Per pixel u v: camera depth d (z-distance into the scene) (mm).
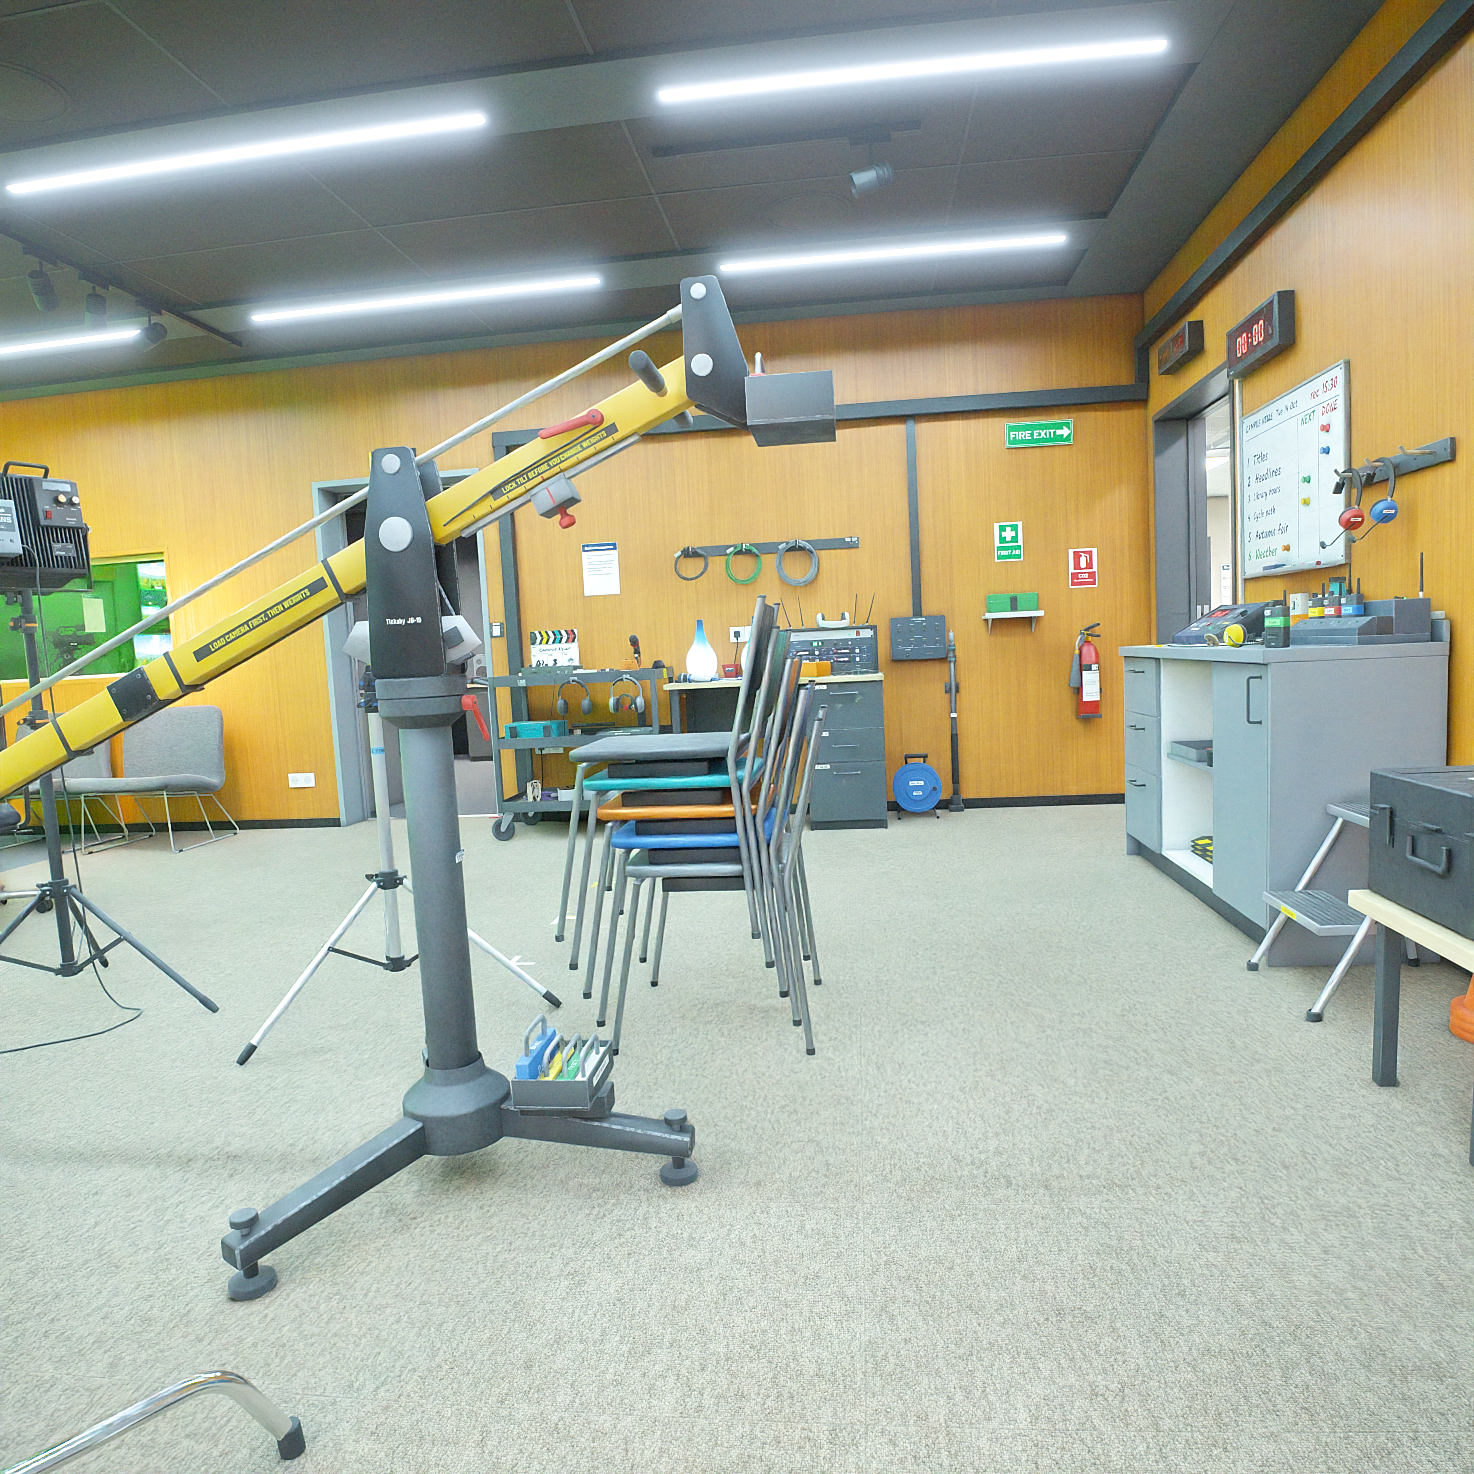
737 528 5554
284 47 2770
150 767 5790
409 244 4196
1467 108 2395
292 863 4941
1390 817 1922
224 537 5908
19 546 2620
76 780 5332
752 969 2974
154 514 5945
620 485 5604
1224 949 2915
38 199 3487
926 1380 1268
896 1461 1139
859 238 4340
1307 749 2670
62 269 4176
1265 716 2706
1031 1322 1367
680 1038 2469
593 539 5653
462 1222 1690
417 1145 1742
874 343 5365
